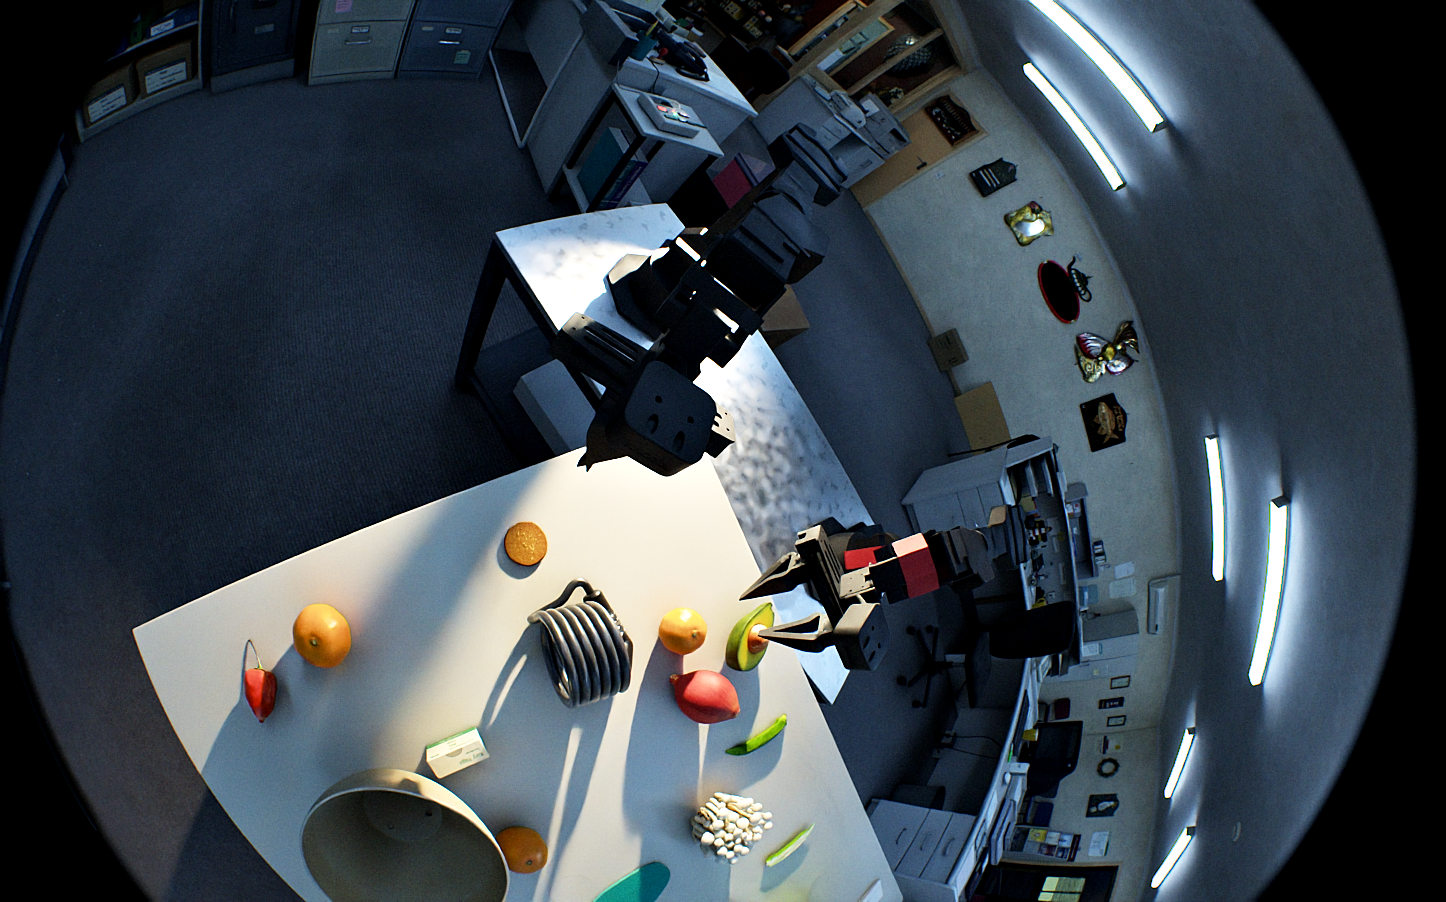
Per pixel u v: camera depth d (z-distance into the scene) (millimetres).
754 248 224
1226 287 757
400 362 960
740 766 476
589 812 337
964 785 1753
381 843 179
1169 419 2446
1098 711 3467
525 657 368
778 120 3030
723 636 529
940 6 1698
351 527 778
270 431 667
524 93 1509
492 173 1294
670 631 442
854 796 596
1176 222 1008
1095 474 3377
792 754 538
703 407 213
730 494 741
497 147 1334
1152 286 1839
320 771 184
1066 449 3611
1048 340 3450
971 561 338
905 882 1005
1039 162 2705
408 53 922
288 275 734
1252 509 879
